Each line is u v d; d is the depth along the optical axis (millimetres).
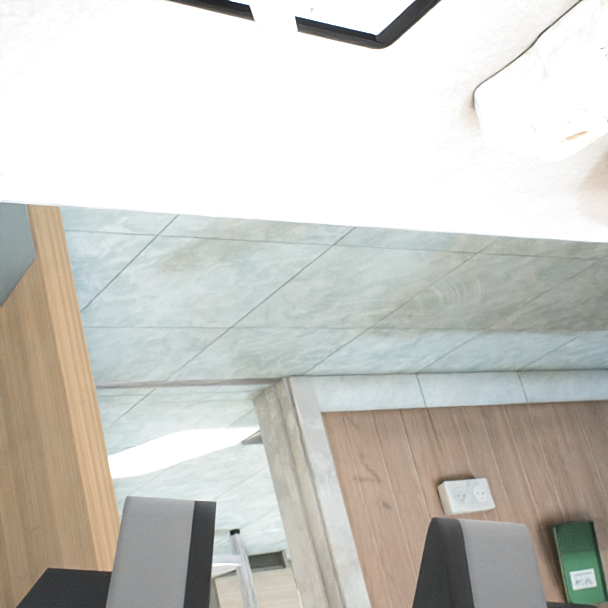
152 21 307
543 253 2802
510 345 3418
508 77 369
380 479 3209
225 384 3109
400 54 350
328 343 3018
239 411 3366
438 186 440
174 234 2235
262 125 368
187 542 87
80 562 1491
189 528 88
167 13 306
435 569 91
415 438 3339
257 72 340
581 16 346
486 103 374
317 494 3074
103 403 3018
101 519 1477
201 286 2489
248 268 2463
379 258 2586
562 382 3775
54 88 324
